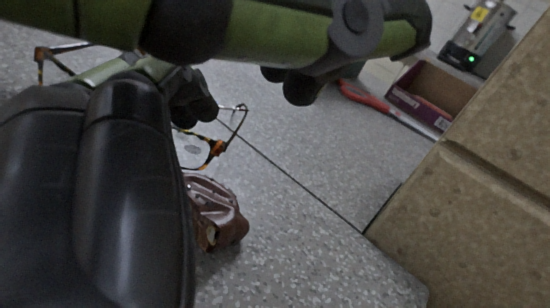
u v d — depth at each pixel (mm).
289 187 293
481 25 2177
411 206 263
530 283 236
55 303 58
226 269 197
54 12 53
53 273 62
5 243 65
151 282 63
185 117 178
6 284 60
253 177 282
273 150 334
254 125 359
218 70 440
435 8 2612
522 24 2394
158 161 79
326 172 345
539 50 208
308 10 70
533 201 229
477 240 246
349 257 253
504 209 234
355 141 449
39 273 61
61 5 52
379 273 254
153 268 65
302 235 250
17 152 78
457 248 253
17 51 281
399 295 244
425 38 89
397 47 86
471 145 234
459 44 2310
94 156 76
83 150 79
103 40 59
